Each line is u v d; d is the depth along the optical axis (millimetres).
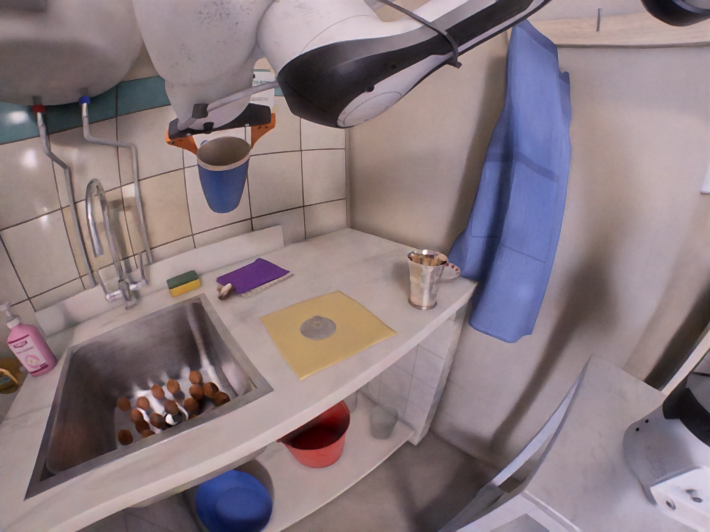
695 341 614
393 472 931
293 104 153
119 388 452
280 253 851
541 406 650
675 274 696
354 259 796
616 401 264
